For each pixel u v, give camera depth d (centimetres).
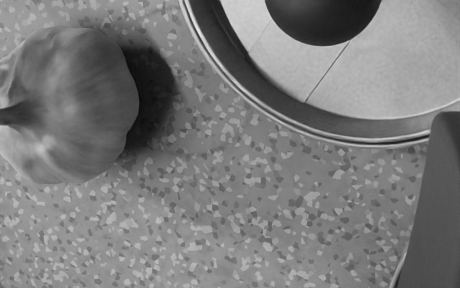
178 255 37.6
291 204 35.5
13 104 32.1
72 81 32.5
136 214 37.6
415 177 33.7
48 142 32.8
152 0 34.6
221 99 35.0
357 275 35.6
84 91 32.5
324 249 35.7
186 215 36.9
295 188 35.2
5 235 39.9
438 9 30.7
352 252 35.4
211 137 35.6
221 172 35.9
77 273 39.4
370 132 31.7
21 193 39.0
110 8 35.1
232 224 36.5
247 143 35.2
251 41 33.0
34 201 38.9
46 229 39.2
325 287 36.2
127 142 36.7
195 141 35.8
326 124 32.2
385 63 31.8
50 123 32.6
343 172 34.5
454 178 5.4
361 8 23.6
